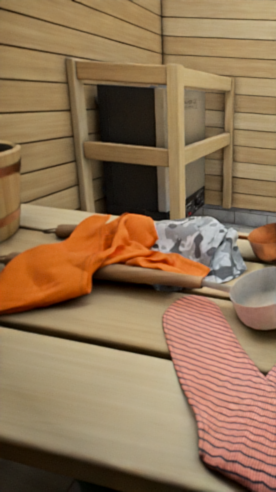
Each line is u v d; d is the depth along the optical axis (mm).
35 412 255
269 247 474
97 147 1109
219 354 321
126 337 338
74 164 1127
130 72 1021
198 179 1525
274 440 238
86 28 1119
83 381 285
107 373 294
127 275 400
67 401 266
